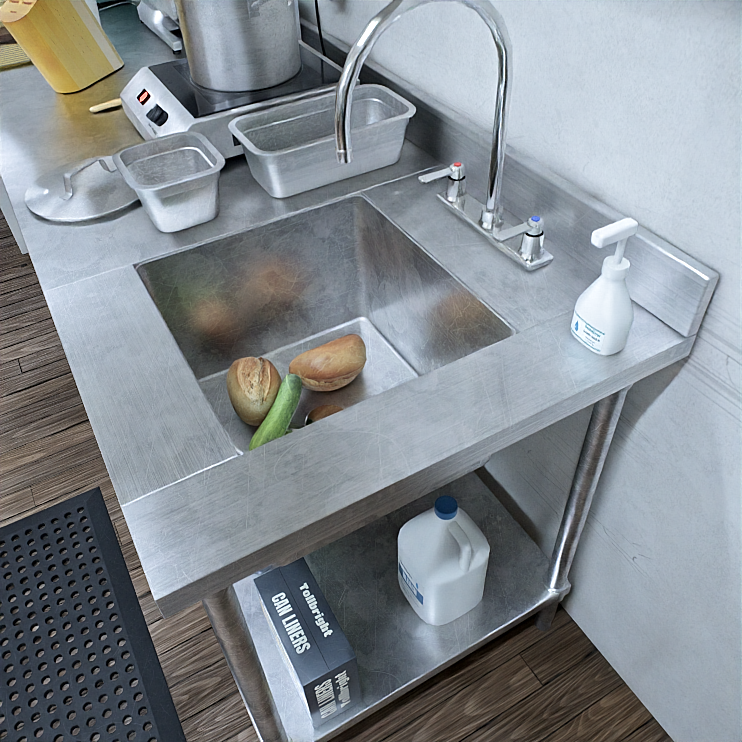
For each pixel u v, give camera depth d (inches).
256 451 31.89
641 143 35.68
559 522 58.12
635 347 36.02
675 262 35.02
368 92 52.53
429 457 31.26
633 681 57.13
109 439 32.76
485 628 54.14
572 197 39.95
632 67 34.42
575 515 48.82
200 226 46.13
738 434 37.23
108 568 67.57
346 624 54.80
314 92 52.13
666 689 53.12
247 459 31.57
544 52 39.35
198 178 43.57
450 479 43.70
